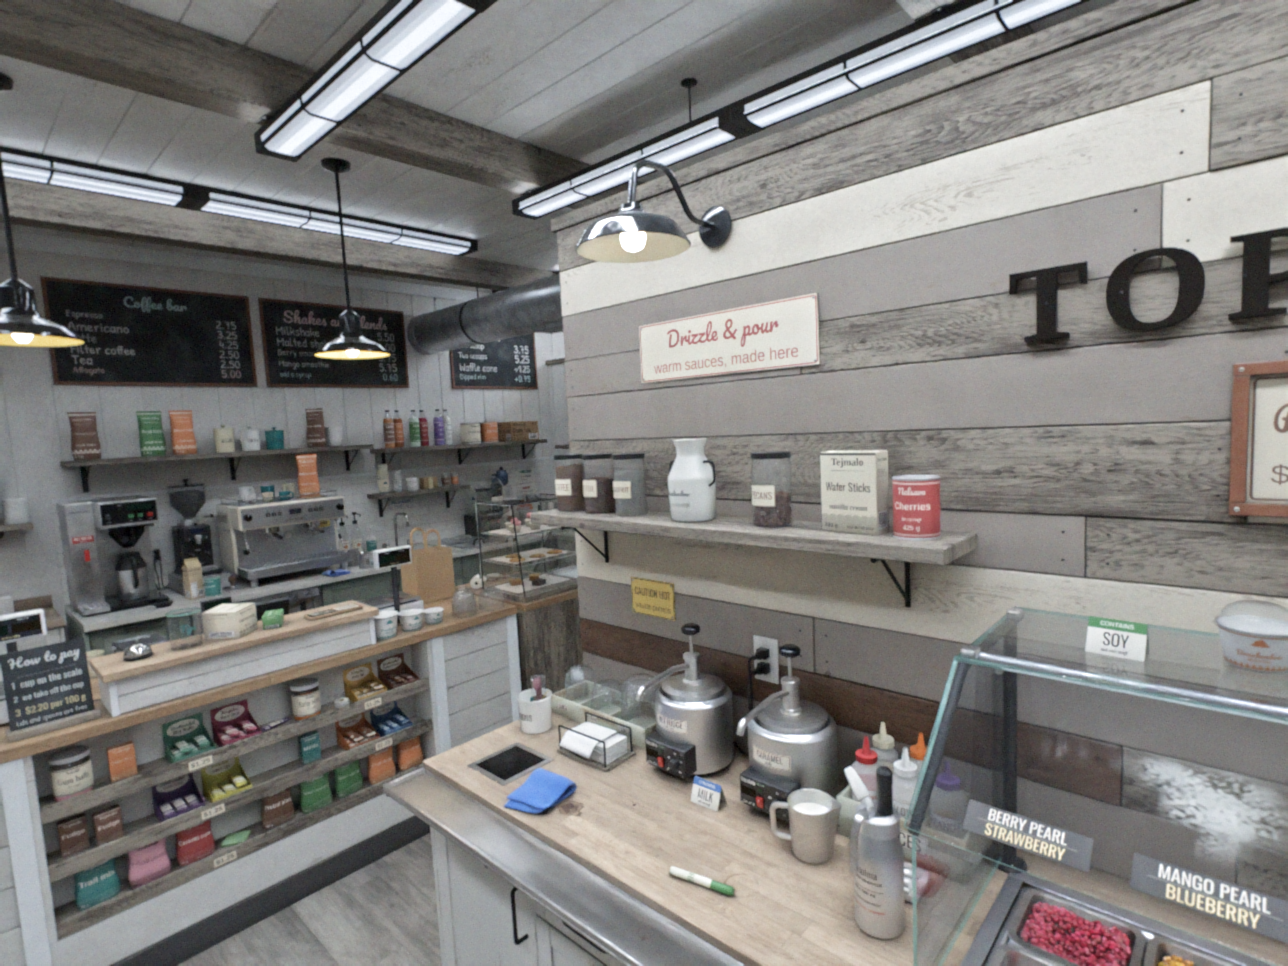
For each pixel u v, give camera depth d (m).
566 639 3.561
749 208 1.623
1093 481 1.201
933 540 1.281
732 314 1.680
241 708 2.570
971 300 1.308
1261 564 1.062
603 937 1.173
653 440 1.910
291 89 2.149
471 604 3.381
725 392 1.725
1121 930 1.119
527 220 3.887
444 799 1.670
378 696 2.819
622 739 1.774
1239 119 1.025
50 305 3.752
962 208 1.305
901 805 1.324
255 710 2.611
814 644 1.630
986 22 1.718
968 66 1.265
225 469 4.422
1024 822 0.847
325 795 2.713
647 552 1.976
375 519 5.165
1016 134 1.229
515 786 1.662
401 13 1.576
